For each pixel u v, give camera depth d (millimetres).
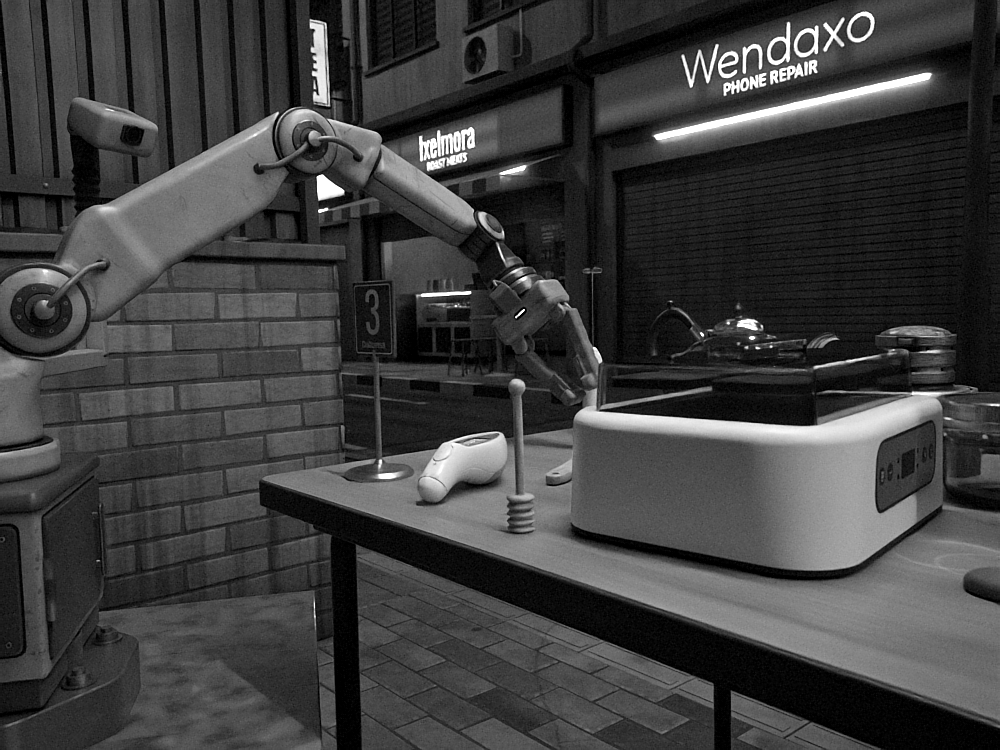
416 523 642
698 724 1863
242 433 2202
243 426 2202
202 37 2197
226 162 804
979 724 330
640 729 1845
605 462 566
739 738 1801
